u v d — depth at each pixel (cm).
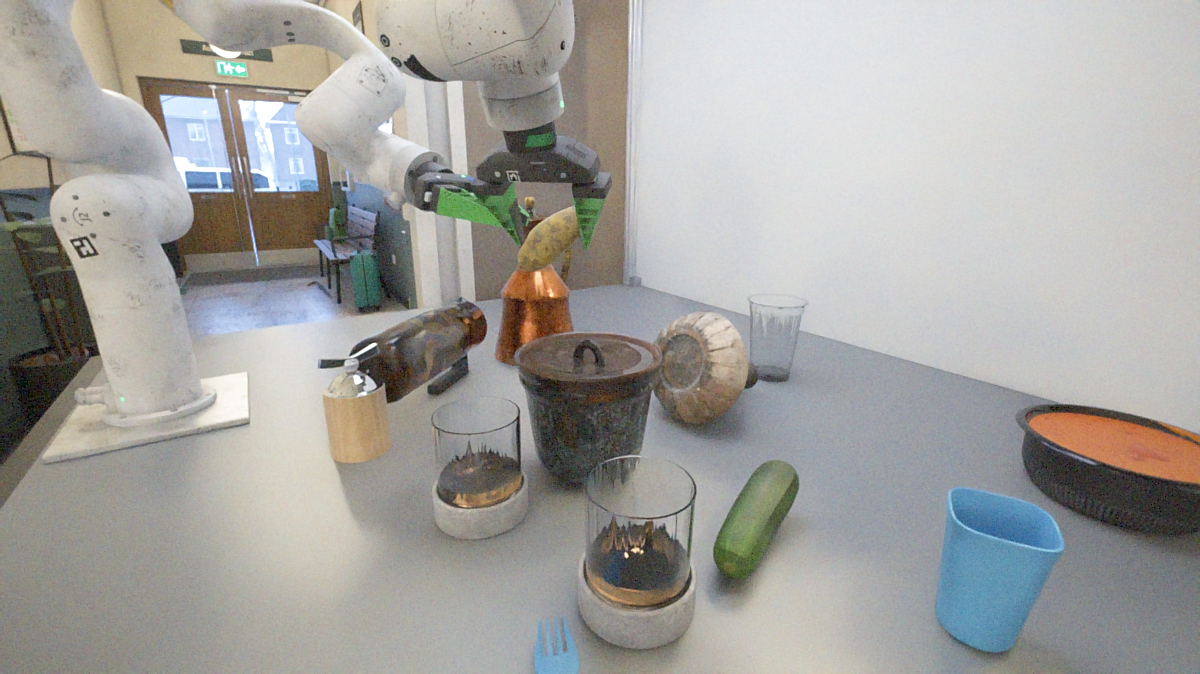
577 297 148.1
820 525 51.6
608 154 166.7
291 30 63.4
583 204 54.9
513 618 40.4
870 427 72.0
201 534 49.5
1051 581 44.6
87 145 61.5
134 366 67.6
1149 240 69.8
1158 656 37.7
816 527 51.3
